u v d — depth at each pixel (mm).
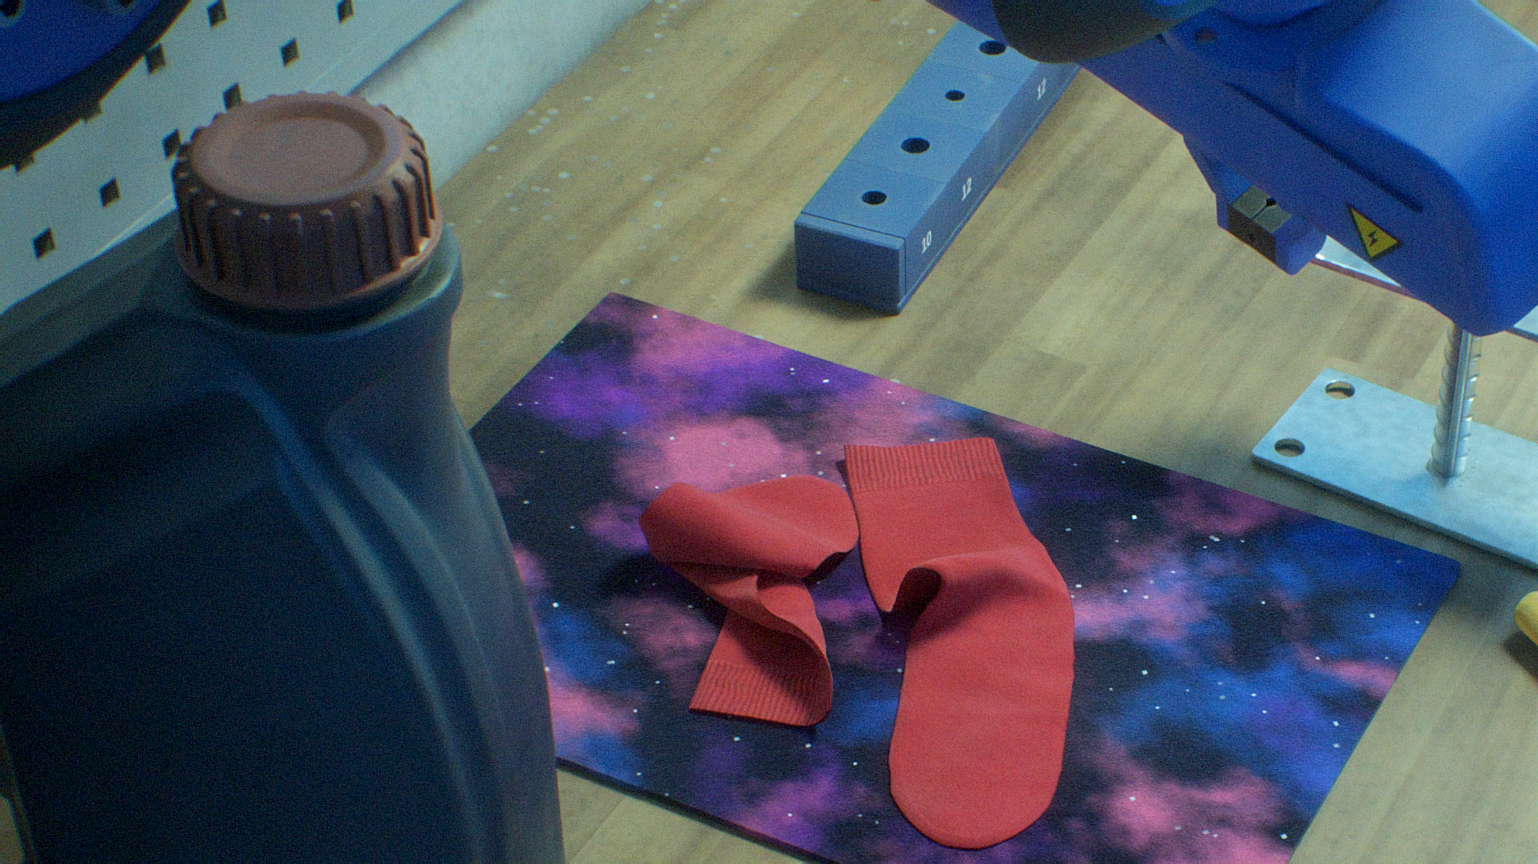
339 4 1320
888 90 1493
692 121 1469
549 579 1216
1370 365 1337
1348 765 1153
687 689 1171
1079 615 1207
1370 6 837
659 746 1148
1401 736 1165
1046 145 1460
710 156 1447
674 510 1197
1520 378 1333
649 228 1402
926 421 1296
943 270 1383
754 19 1539
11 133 345
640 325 1342
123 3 337
